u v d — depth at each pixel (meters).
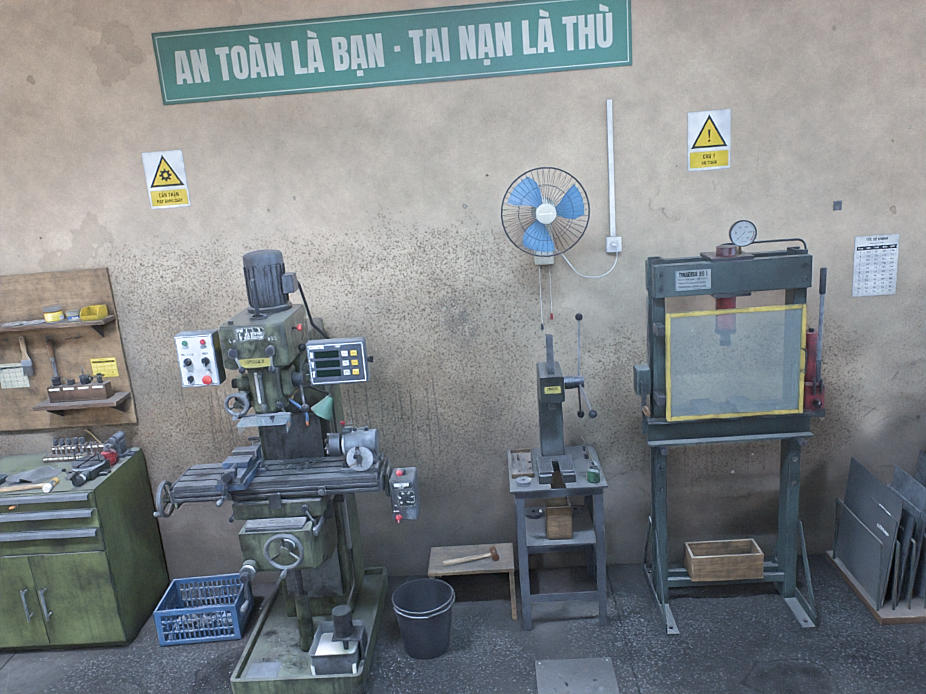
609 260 3.737
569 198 3.340
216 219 3.745
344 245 3.758
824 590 3.787
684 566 4.092
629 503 4.069
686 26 3.452
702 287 3.305
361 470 3.189
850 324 3.782
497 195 3.673
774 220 3.663
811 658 3.318
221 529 4.185
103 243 3.793
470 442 4.007
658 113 3.553
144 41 3.541
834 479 3.998
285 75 3.555
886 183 3.602
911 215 3.637
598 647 3.501
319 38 3.508
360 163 3.654
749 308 3.275
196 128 3.635
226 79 3.567
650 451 3.667
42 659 3.743
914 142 3.551
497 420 3.971
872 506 3.655
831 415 3.907
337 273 3.796
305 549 3.146
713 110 3.540
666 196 3.649
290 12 3.488
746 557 3.661
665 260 3.431
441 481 4.070
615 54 3.486
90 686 3.516
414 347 3.882
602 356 3.864
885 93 3.500
